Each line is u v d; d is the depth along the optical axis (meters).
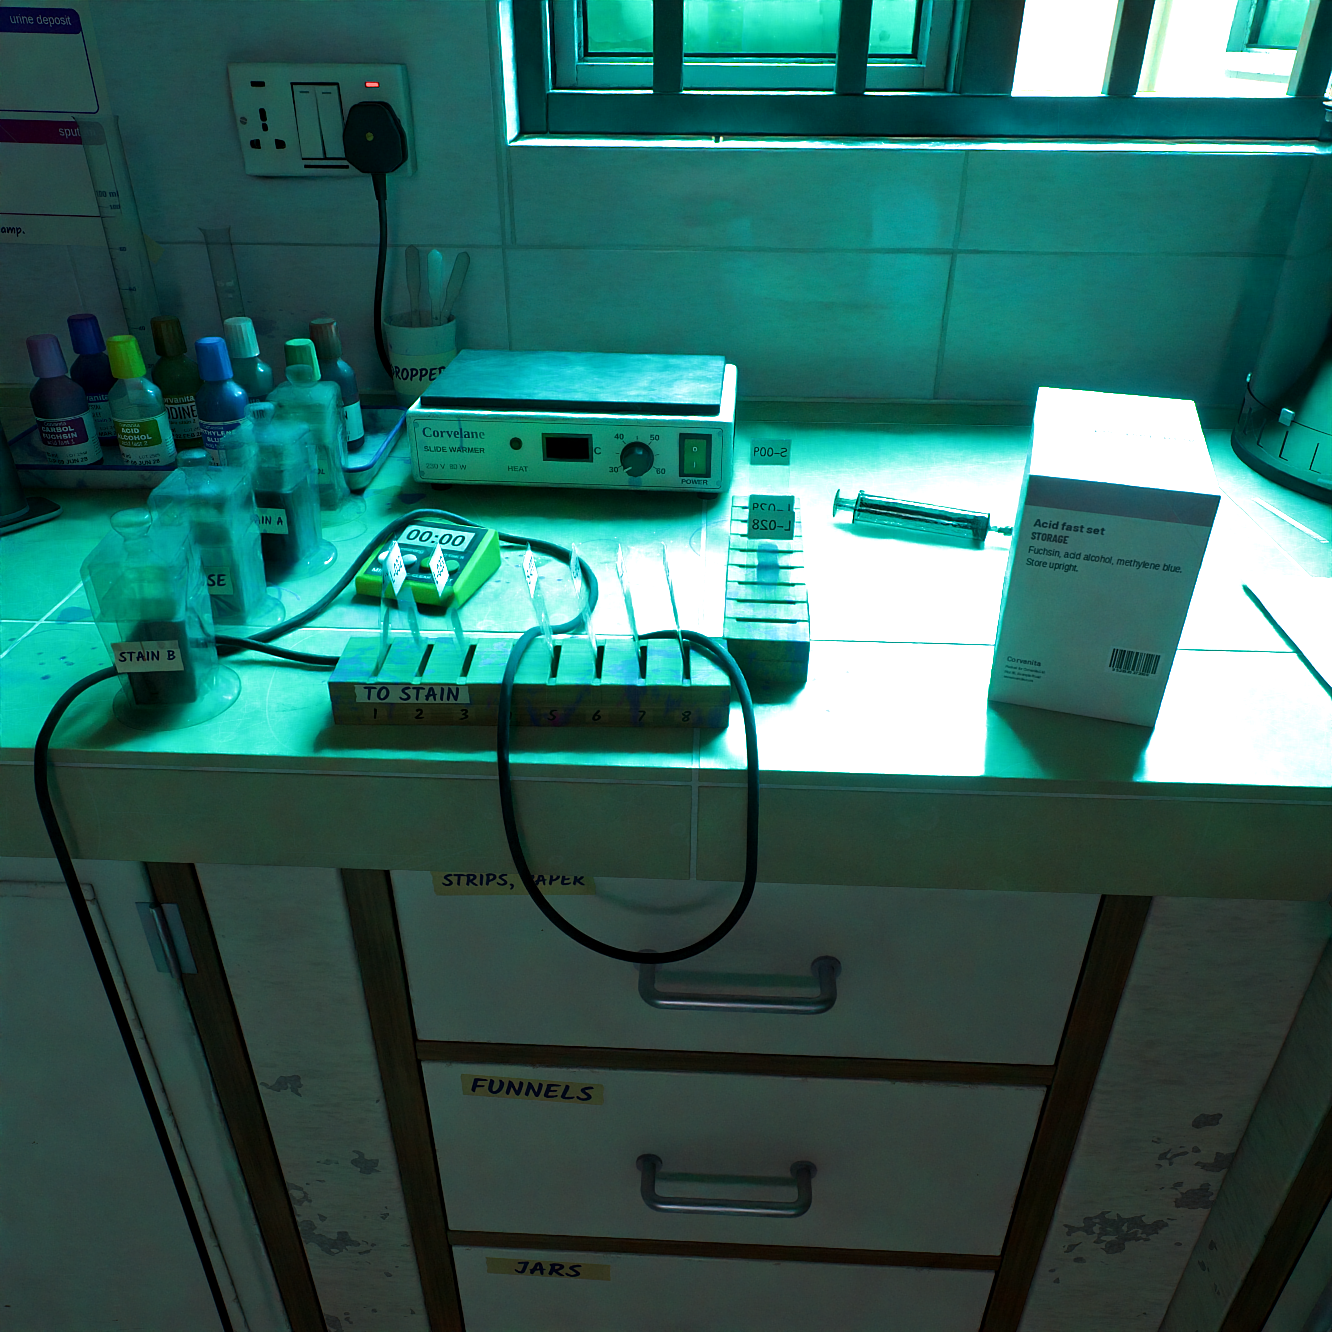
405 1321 0.905
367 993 0.704
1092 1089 0.724
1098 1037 0.693
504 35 0.922
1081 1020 0.686
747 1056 0.719
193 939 0.686
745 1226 0.815
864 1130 0.751
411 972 0.692
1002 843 0.553
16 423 0.979
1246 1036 0.686
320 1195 0.819
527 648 0.584
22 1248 0.875
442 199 0.971
